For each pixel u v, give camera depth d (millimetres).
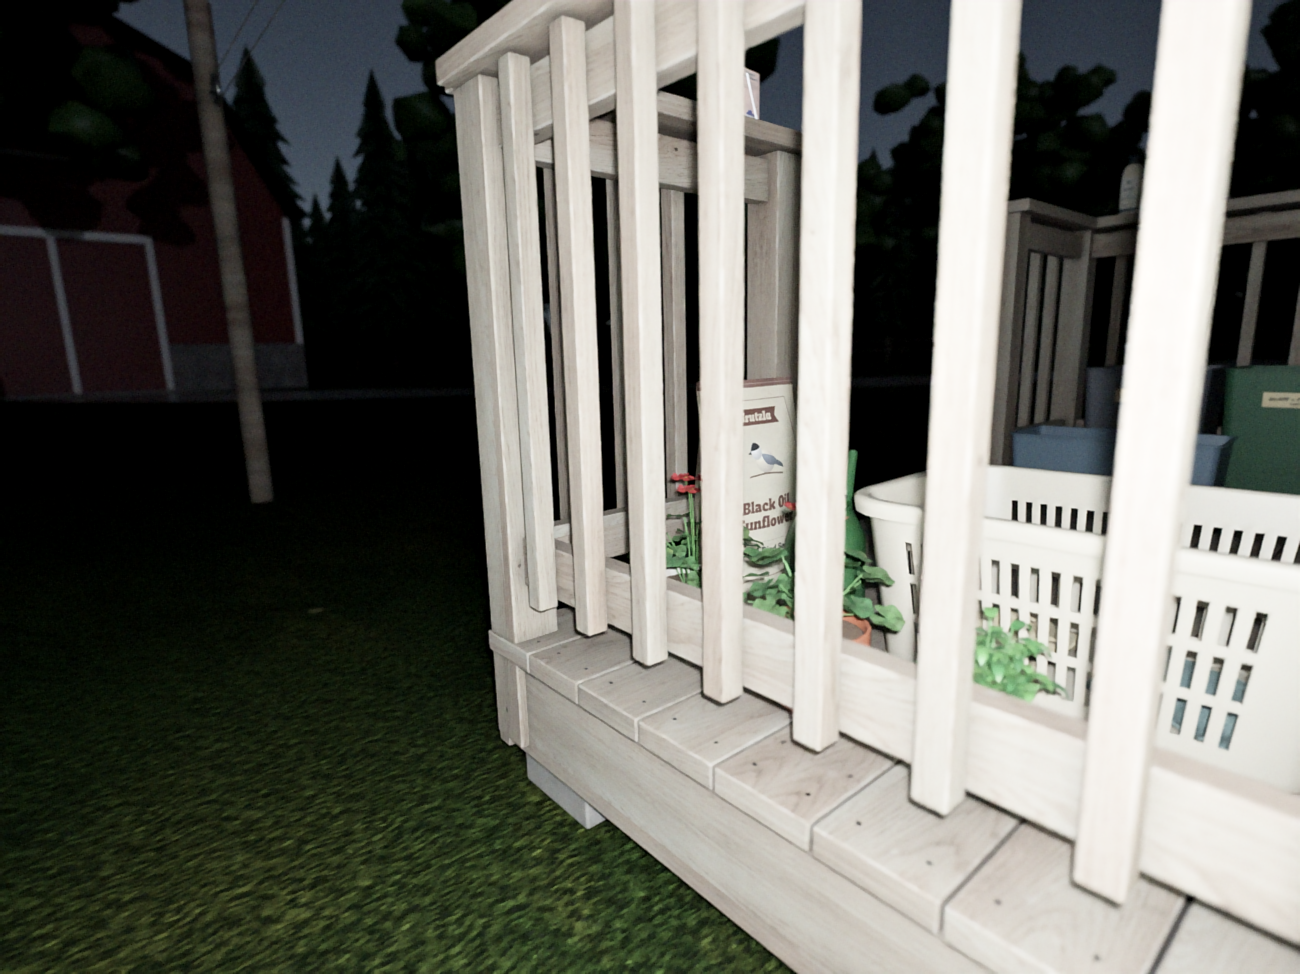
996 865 668
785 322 1553
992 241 522
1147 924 597
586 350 934
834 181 601
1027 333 2574
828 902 754
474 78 1042
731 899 879
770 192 1497
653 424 853
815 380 642
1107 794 501
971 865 669
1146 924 597
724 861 879
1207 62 404
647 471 856
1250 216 2293
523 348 1027
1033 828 718
